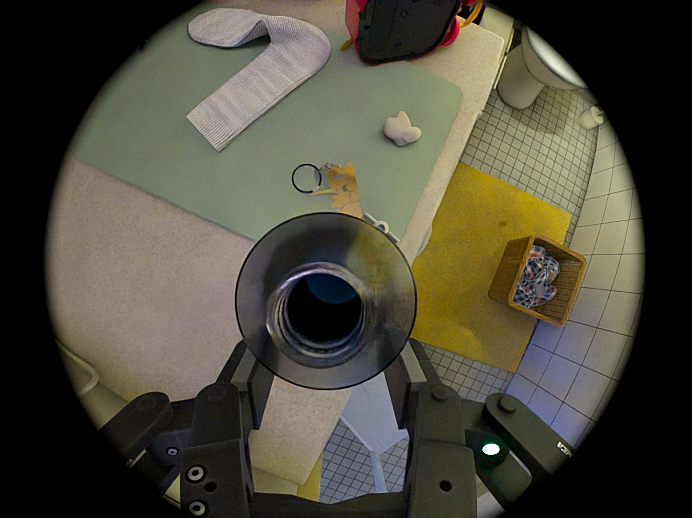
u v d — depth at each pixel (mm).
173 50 255
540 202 1116
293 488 289
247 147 257
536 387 978
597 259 940
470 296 1117
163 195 256
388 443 869
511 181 1125
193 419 61
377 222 249
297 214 258
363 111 259
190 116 249
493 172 1123
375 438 868
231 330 262
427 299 1113
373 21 203
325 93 258
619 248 843
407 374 83
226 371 86
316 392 264
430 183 265
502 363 1116
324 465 1117
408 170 260
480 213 1116
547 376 950
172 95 256
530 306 1053
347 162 259
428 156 260
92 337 259
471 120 266
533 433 58
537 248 1003
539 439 56
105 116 254
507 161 1124
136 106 255
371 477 1121
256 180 258
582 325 895
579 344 872
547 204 1116
